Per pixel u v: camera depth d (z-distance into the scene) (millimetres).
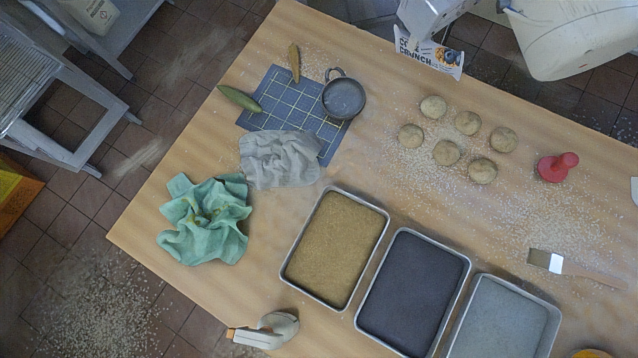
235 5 2223
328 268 811
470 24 2013
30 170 2034
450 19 510
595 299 762
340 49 1004
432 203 855
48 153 1750
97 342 1723
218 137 964
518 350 741
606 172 834
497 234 820
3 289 1848
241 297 838
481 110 910
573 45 278
